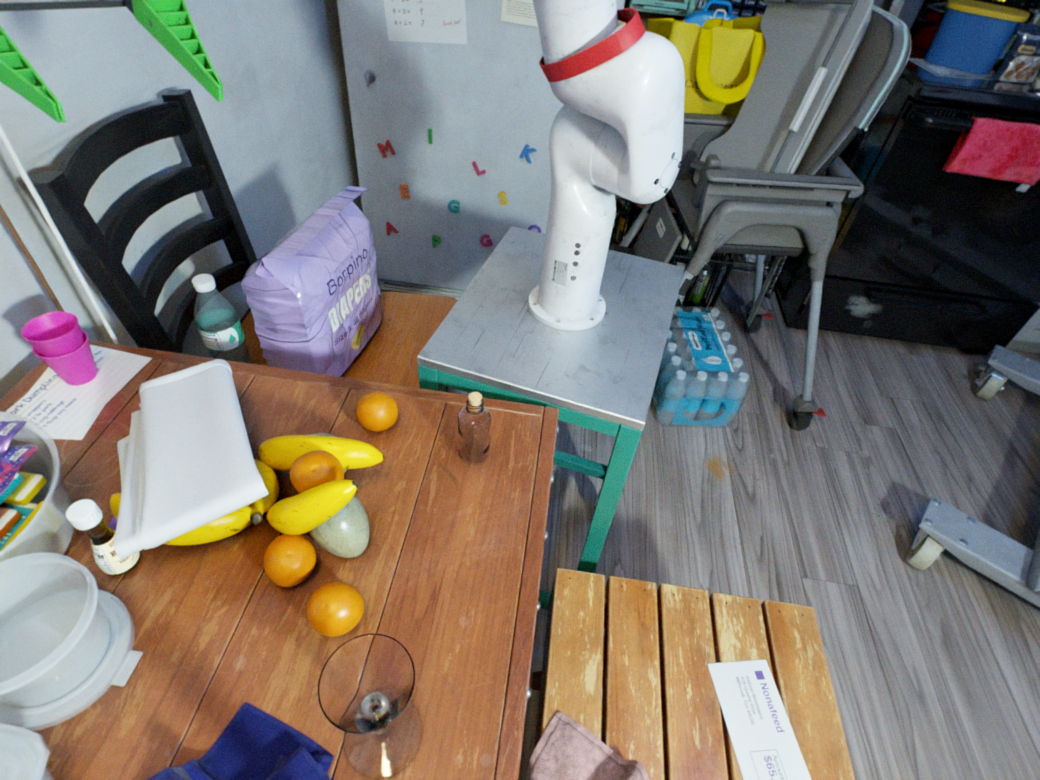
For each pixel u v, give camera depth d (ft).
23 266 2.647
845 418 6.466
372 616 1.889
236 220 3.715
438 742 1.650
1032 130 5.219
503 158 5.808
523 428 2.504
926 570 5.183
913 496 5.762
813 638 3.036
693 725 2.701
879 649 4.645
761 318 7.219
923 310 6.863
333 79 5.609
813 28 4.566
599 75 1.997
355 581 1.968
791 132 4.580
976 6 5.406
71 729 1.608
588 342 2.926
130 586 1.899
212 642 1.796
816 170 4.594
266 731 1.635
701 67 5.144
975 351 7.346
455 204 6.224
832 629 4.734
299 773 1.524
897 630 4.768
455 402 2.584
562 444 5.904
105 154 2.858
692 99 5.402
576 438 5.974
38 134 2.626
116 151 2.933
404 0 4.963
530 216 6.208
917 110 5.367
